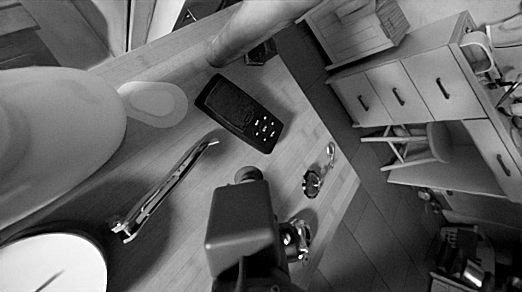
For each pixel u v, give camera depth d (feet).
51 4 2.744
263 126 1.043
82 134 0.295
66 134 0.277
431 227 6.223
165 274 0.769
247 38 0.735
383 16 4.021
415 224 5.868
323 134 1.330
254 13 0.633
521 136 3.679
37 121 0.254
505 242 5.885
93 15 2.266
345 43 4.756
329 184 1.259
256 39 0.734
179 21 1.229
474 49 3.376
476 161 4.768
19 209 0.269
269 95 1.192
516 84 3.183
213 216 0.347
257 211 0.346
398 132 6.312
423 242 5.855
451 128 5.279
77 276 0.607
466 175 4.635
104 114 0.328
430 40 3.744
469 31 3.497
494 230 5.906
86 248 0.628
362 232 4.801
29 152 0.243
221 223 0.333
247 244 0.309
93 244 0.614
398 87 4.106
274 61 1.268
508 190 3.804
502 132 3.374
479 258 6.113
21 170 0.240
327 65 5.557
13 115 0.213
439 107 3.809
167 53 0.961
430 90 3.759
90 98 0.319
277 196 1.069
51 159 0.263
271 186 1.065
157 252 0.772
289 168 1.144
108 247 0.710
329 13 4.635
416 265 5.473
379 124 4.834
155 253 0.768
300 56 5.125
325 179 1.253
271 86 1.214
